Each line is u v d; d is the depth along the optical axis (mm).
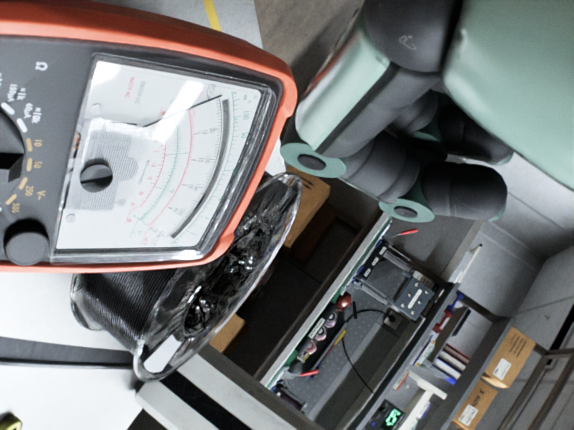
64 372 368
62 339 336
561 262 6222
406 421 2721
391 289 2825
